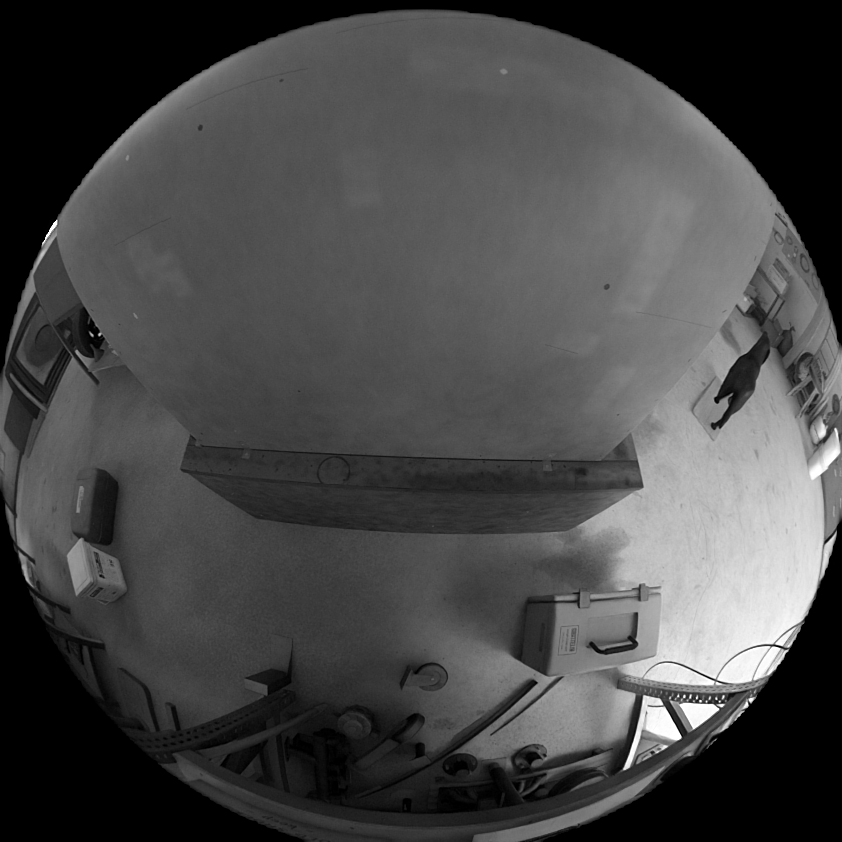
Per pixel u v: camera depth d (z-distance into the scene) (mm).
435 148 216
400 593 1197
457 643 1096
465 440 723
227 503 1349
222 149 180
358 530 1321
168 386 549
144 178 165
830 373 1091
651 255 282
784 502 1280
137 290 320
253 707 668
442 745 852
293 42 67
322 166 228
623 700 882
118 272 277
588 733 816
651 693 690
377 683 1003
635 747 586
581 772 622
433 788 668
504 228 293
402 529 1203
